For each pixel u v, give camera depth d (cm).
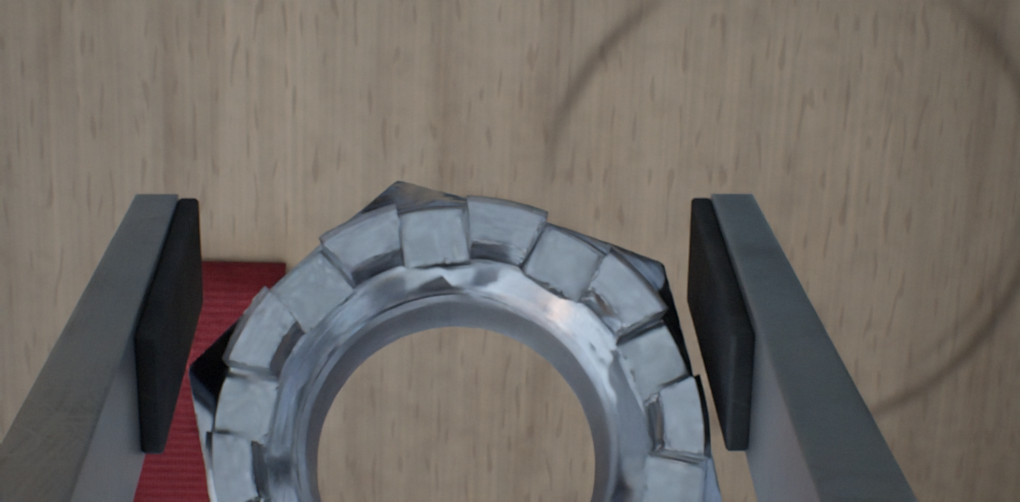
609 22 29.4
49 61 29.3
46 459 15.0
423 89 29.6
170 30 29.2
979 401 31.6
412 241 19.3
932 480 32.0
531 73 29.6
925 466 31.9
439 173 30.1
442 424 31.4
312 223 30.2
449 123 29.8
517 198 30.2
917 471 32.0
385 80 29.6
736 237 19.3
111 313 17.5
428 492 31.8
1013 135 30.2
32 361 30.8
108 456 16.1
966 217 30.6
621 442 19.2
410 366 31.1
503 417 31.4
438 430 31.4
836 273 30.8
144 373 17.5
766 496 16.9
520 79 29.6
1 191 29.9
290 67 29.4
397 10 29.2
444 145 29.9
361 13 29.2
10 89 29.4
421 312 20.0
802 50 29.6
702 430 18.1
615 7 29.3
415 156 30.0
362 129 29.8
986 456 31.9
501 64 29.5
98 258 30.3
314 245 30.4
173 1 29.1
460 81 29.6
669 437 18.1
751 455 17.8
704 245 19.4
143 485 31.5
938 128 30.1
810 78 29.8
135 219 19.6
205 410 19.1
